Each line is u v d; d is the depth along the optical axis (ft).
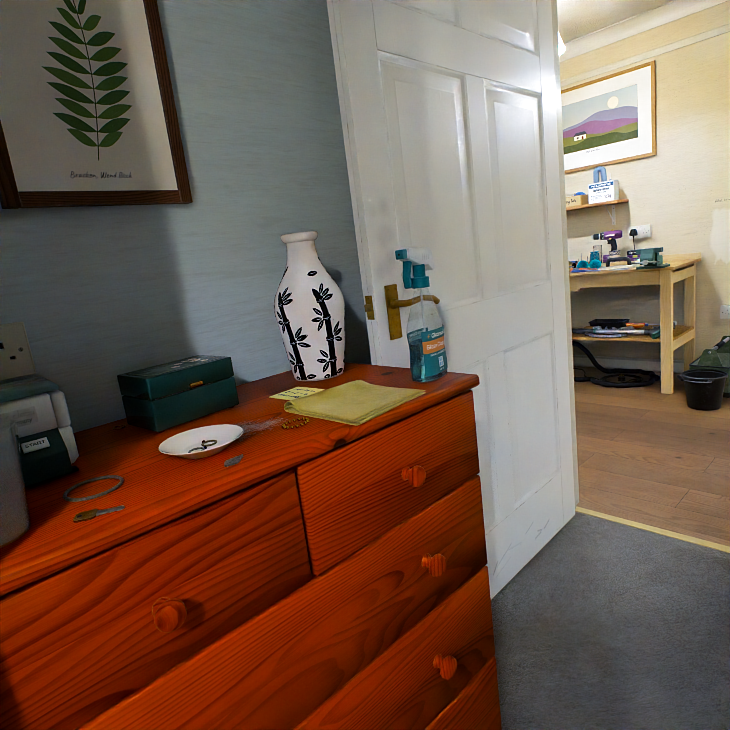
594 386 12.462
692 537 6.168
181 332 3.521
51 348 3.001
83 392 3.131
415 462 2.889
